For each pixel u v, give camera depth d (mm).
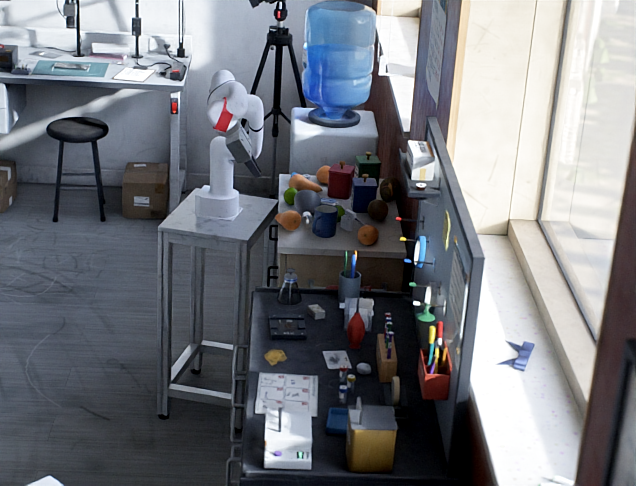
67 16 5879
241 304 4300
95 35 6290
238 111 3877
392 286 4115
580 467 1875
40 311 5300
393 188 4421
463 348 2646
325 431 2951
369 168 4525
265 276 4643
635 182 1657
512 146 3428
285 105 6537
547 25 3292
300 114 4881
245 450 2857
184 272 5739
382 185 4434
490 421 2601
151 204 6263
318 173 4558
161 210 6283
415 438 2946
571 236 3136
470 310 2610
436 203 3160
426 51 3988
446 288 2954
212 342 4844
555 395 2716
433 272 3174
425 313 2951
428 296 3093
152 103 6514
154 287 5577
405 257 4063
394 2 5927
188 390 4500
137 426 4516
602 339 1785
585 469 1846
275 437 2812
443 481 2777
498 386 2738
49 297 5426
